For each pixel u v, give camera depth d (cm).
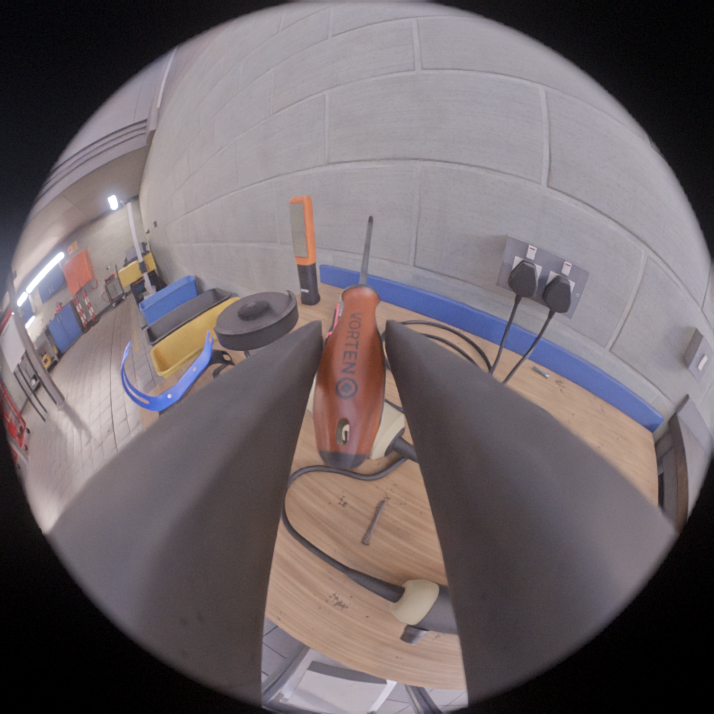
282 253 64.8
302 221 36.1
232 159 50.4
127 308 268.9
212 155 53.6
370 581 10.9
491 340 38.6
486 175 24.3
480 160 23.1
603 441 20.0
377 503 19.3
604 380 24.8
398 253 43.7
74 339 194.0
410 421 5.3
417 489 20.3
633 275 14.7
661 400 14.4
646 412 17.3
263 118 34.4
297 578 13.0
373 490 20.4
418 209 35.5
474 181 26.2
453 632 5.8
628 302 17.6
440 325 41.5
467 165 25.0
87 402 103.7
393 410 21.9
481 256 33.8
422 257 41.1
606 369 25.8
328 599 11.5
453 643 6.3
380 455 21.0
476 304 39.8
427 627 6.7
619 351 22.2
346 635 8.4
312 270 43.6
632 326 18.3
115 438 88.9
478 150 22.0
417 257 41.7
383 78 17.8
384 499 19.6
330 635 8.3
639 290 14.6
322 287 55.6
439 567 13.7
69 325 171.9
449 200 31.0
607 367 25.5
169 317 92.2
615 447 18.3
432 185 30.9
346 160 35.6
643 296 14.3
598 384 26.1
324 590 12.3
